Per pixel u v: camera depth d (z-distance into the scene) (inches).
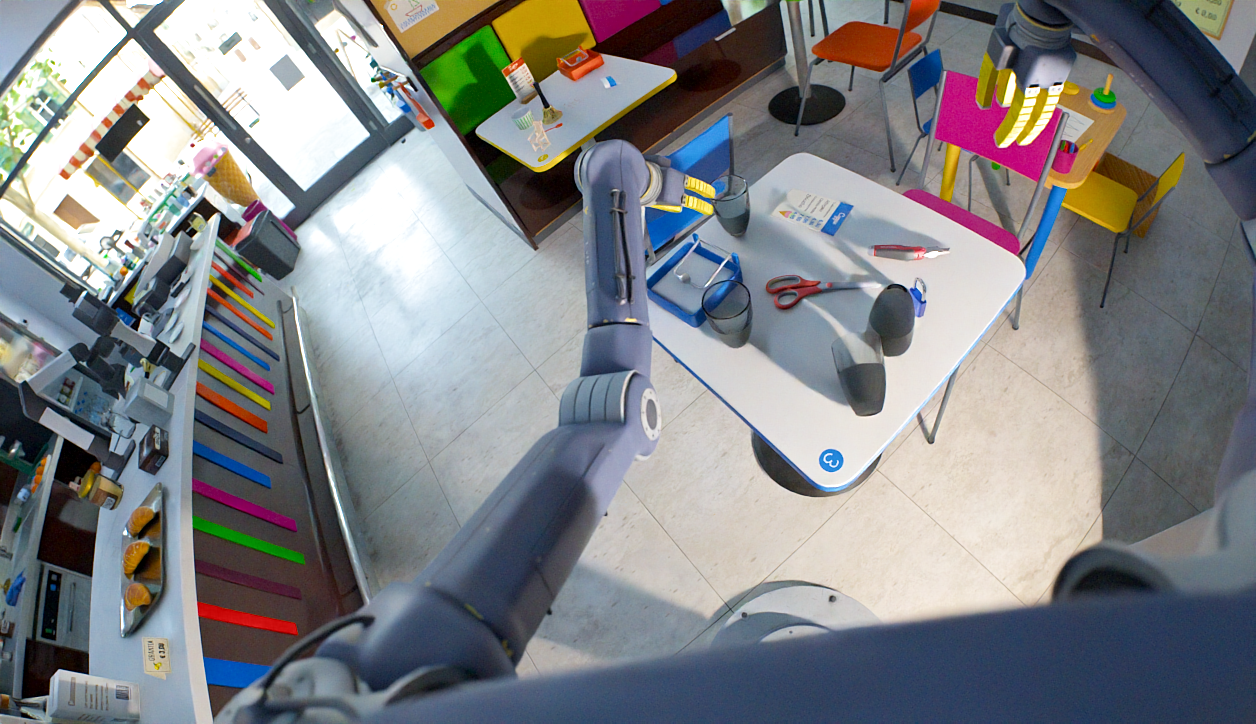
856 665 3.52
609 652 53.77
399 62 65.23
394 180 143.43
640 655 52.40
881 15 100.74
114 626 35.64
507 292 92.53
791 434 29.69
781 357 32.57
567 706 4.17
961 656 3.20
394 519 75.21
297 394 88.41
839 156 80.01
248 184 158.79
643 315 23.59
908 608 44.49
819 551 51.21
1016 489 45.34
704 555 55.86
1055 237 56.86
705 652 4.18
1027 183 62.82
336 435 91.17
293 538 59.17
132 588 33.85
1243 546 3.59
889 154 72.01
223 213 129.38
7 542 67.53
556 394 75.86
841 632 3.79
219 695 32.79
